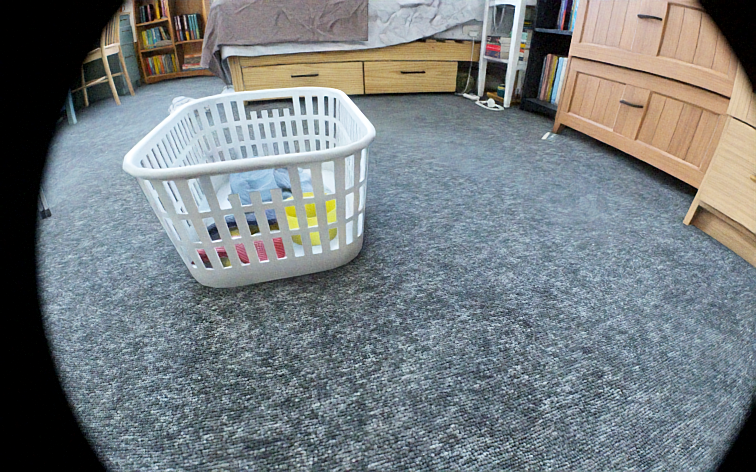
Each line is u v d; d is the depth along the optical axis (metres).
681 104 0.942
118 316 0.525
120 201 0.877
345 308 0.570
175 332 0.508
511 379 0.465
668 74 0.936
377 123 1.560
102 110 2.026
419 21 1.891
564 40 1.750
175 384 0.432
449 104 1.966
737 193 0.692
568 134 1.537
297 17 1.689
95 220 0.788
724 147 0.703
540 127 1.613
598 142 1.460
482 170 1.110
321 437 0.390
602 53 1.163
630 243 0.768
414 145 1.305
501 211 0.876
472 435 0.398
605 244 0.761
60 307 0.526
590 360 0.492
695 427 0.391
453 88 2.202
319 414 0.414
